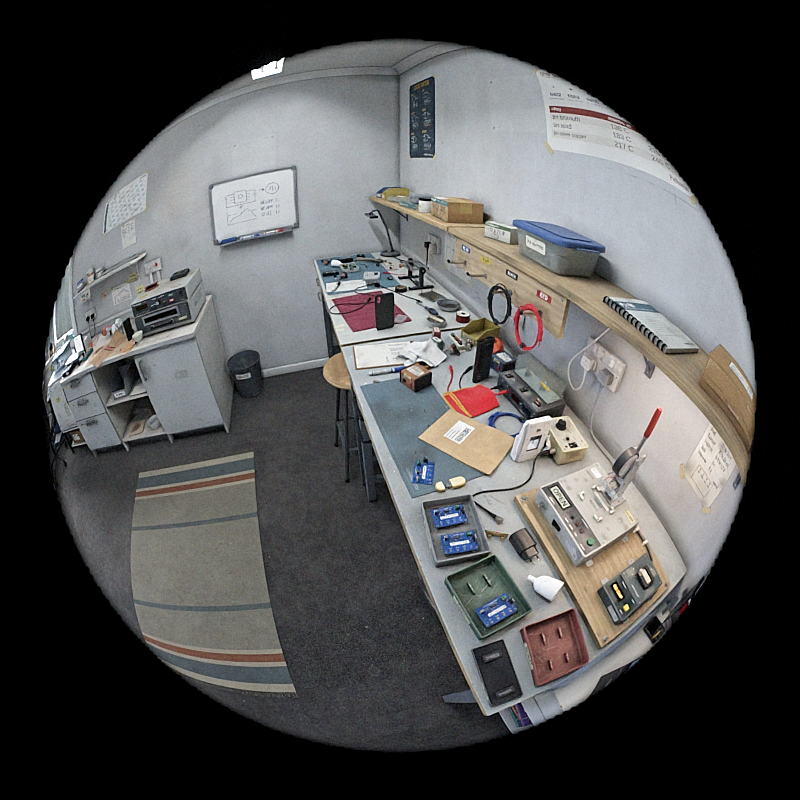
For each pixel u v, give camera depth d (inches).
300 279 91.23
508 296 33.11
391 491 30.81
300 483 73.38
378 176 79.44
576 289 25.77
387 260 85.29
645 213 21.11
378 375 44.59
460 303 62.95
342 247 89.39
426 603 52.22
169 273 75.67
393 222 88.99
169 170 56.42
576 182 28.45
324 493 71.48
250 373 92.11
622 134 17.18
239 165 65.40
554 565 23.42
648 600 17.90
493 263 36.11
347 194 80.43
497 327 50.34
